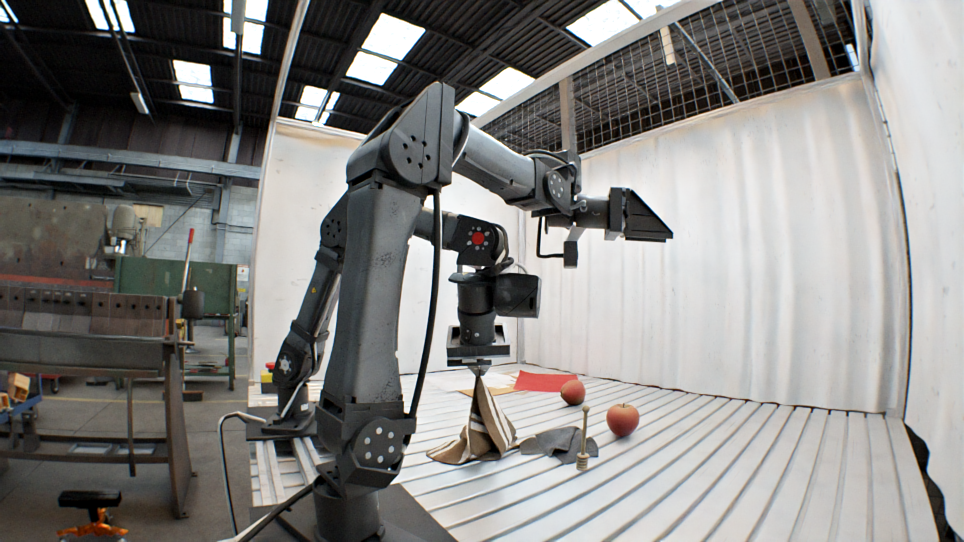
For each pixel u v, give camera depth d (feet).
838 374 2.115
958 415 0.759
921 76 0.896
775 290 2.643
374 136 1.235
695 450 1.833
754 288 2.792
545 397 3.244
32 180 18.943
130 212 17.529
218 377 13.119
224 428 8.001
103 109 25.199
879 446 1.330
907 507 0.772
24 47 12.913
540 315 4.997
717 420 2.299
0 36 10.430
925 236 1.359
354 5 20.409
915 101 1.037
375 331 0.978
